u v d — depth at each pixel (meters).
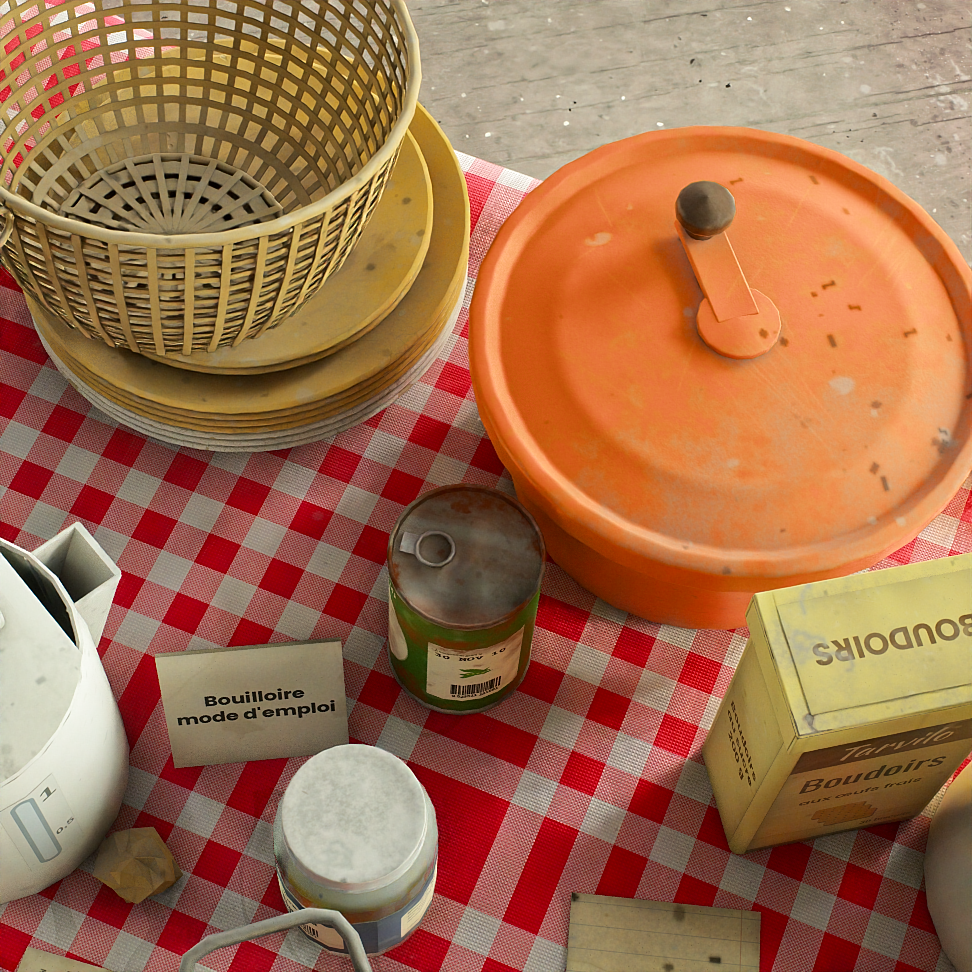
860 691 0.734
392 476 0.972
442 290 0.953
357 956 0.716
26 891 0.850
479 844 0.882
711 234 0.864
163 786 0.888
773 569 0.815
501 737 0.907
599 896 0.871
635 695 0.920
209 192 0.969
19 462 0.966
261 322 0.881
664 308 0.868
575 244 0.888
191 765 0.892
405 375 0.959
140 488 0.962
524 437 0.843
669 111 2.061
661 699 0.920
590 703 0.917
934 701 0.734
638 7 2.130
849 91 2.086
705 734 0.912
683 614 0.908
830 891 0.878
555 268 0.882
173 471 0.968
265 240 0.788
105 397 0.945
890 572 0.759
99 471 0.966
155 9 0.942
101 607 0.797
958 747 0.799
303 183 0.983
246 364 0.915
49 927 0.855
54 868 0.844
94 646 0.815
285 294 0.856
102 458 0.970
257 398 0.920
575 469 0.837
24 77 1.078
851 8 2.144
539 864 0.878
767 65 2.098
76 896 0.862
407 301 0.955
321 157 0.991
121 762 0.862
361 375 0.926
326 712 0.878
